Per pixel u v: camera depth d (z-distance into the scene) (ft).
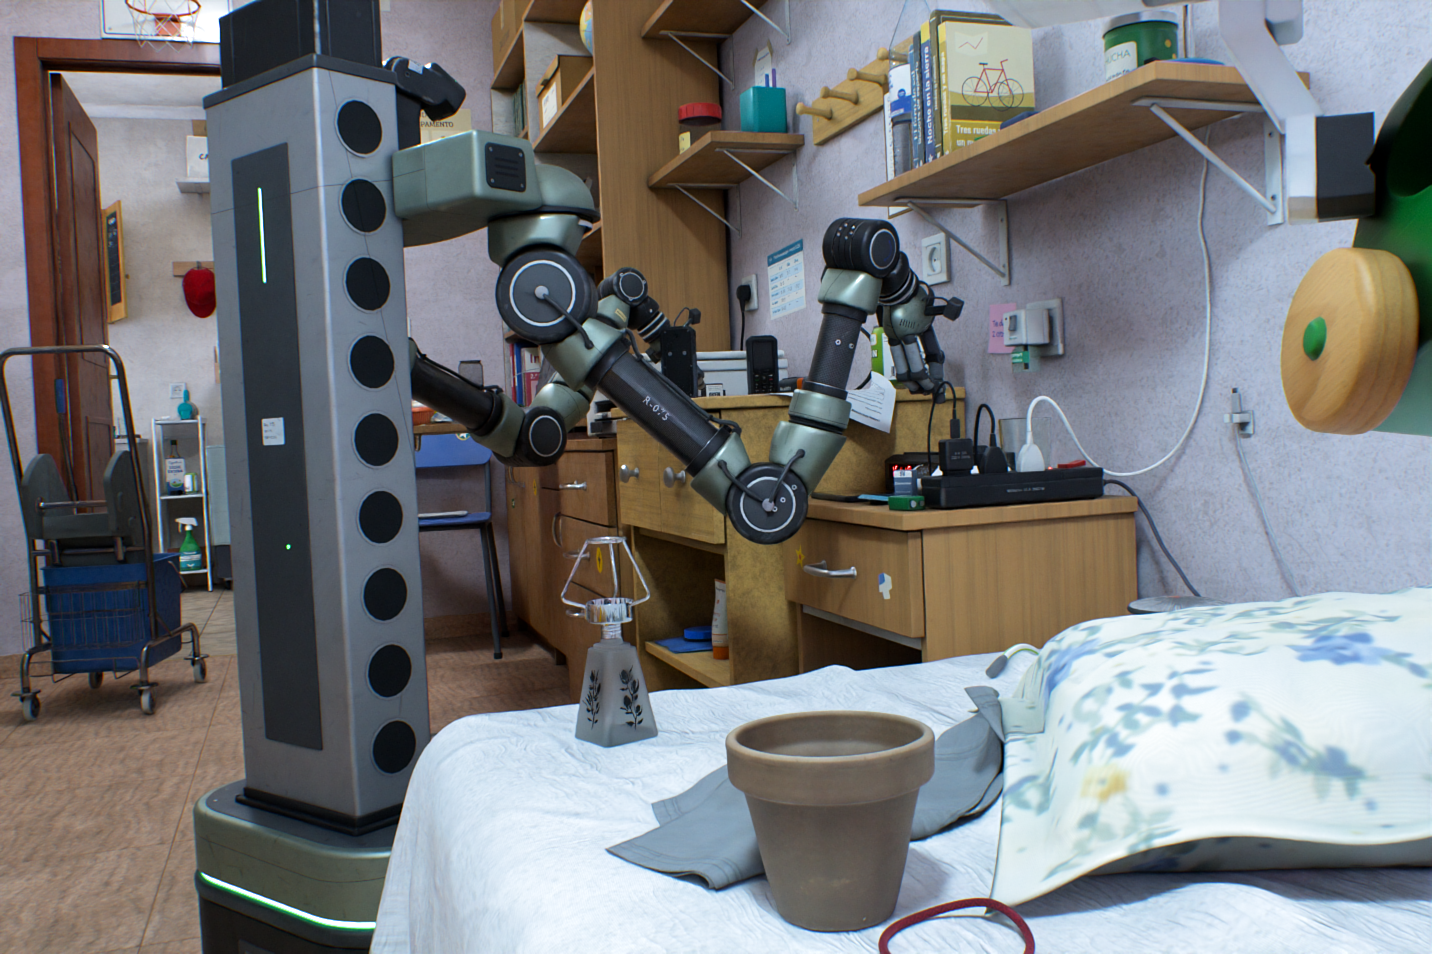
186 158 21.529
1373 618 2.581
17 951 5.819
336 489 4.695
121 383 10.826
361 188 4.787
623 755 3.371
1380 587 4.159
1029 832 2.324
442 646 14.082
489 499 14.324
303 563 4.844
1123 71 4.661
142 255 21.333
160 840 7.435
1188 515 5.058
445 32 14.603
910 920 2.137
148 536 11.244
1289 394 0.747
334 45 4.755
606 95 9.705
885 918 2.155
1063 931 2.083
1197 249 4.916
